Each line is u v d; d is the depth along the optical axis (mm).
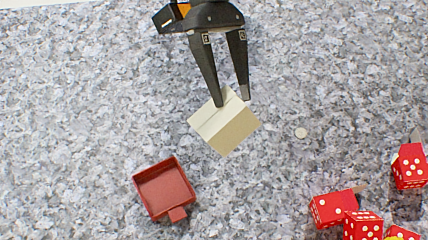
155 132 1195
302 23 1298
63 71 1255
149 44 1280
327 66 1253
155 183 1148
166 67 1256
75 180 1155
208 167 1163
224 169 1161
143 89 1235
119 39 1286
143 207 1132
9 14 1315
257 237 1106
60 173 1161
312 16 1305
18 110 1218
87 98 1228
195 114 888
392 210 1124
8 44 1284
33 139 1192
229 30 916
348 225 1047
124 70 1254
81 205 1135
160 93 1231
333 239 1103
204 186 1148
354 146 1178
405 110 1210
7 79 1248
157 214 1095
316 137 1187
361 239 1024
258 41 1280
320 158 1169
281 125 1199
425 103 1216
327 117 1205
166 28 921
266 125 1199
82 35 1291
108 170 1163
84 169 1164
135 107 1219
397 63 1255
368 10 1310
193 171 1160
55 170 1164
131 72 1252
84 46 1280
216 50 1272
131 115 1211
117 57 1267
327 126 1197
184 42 1281
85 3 1325
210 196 1139
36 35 1292
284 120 1203
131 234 1111
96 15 1312
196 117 885
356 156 1170
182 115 1210
